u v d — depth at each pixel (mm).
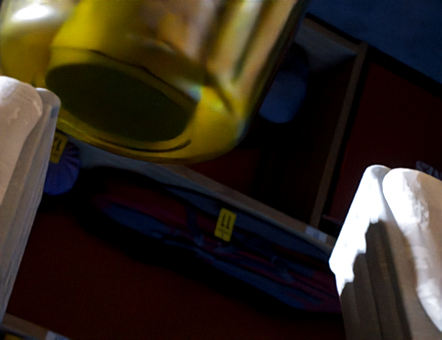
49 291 2160
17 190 105
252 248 2057
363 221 122
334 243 2064
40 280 2158
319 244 2064
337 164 2130
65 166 1948
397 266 111
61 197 2078
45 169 122
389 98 2193
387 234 115
